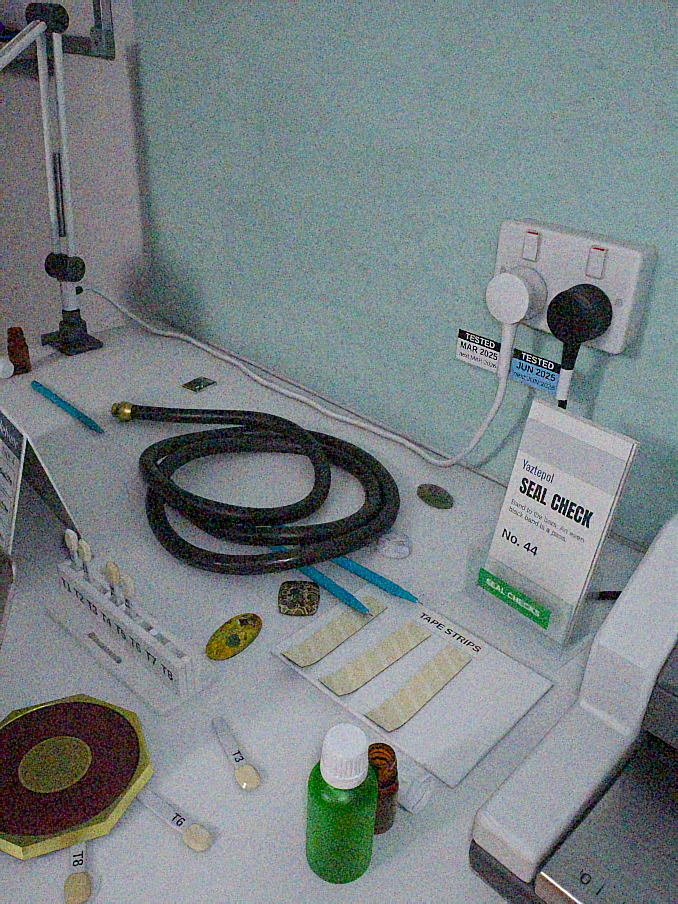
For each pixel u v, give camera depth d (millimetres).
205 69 838
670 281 560
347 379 836
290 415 829
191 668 481
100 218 1103
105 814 407
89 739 450
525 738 474
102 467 725
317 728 474
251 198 852
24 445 530
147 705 483
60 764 435
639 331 588
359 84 699
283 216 825
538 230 587
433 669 513
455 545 640
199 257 955
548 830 361
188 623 549
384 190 718
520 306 589
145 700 482
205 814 422
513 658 531
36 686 495
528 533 548
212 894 384
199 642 534
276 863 399
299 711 485
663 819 375
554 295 595
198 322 1002
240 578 594
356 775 361
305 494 698
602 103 553
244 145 833
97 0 920
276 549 614
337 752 355
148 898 381
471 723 477
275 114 785
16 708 479
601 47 542
